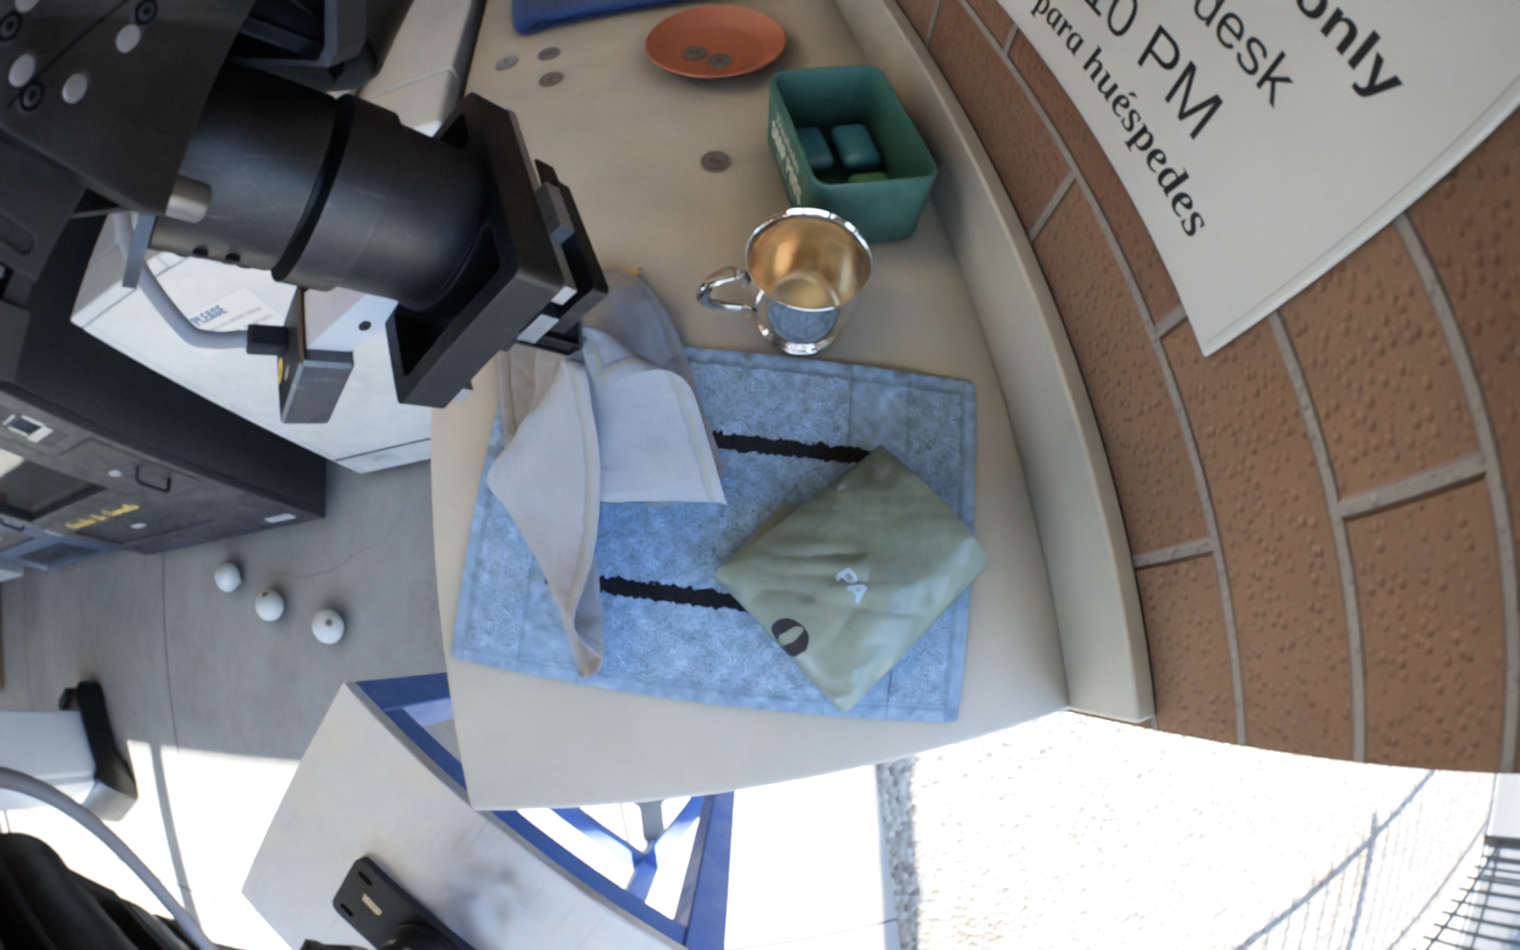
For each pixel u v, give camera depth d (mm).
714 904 454
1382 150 81
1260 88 121
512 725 340
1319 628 150
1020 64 273
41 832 916
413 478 1306
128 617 1200
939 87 364
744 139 444
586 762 335
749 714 343
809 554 336
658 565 360
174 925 107
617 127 450
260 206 102
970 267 394
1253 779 1101
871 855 1111
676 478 328
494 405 389
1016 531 368
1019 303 338
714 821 681
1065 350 312
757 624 352
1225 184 160
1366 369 118
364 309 175
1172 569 249
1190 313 205
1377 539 121
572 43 485
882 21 407
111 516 850
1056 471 333
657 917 381
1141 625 275
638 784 333
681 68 462
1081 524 312
